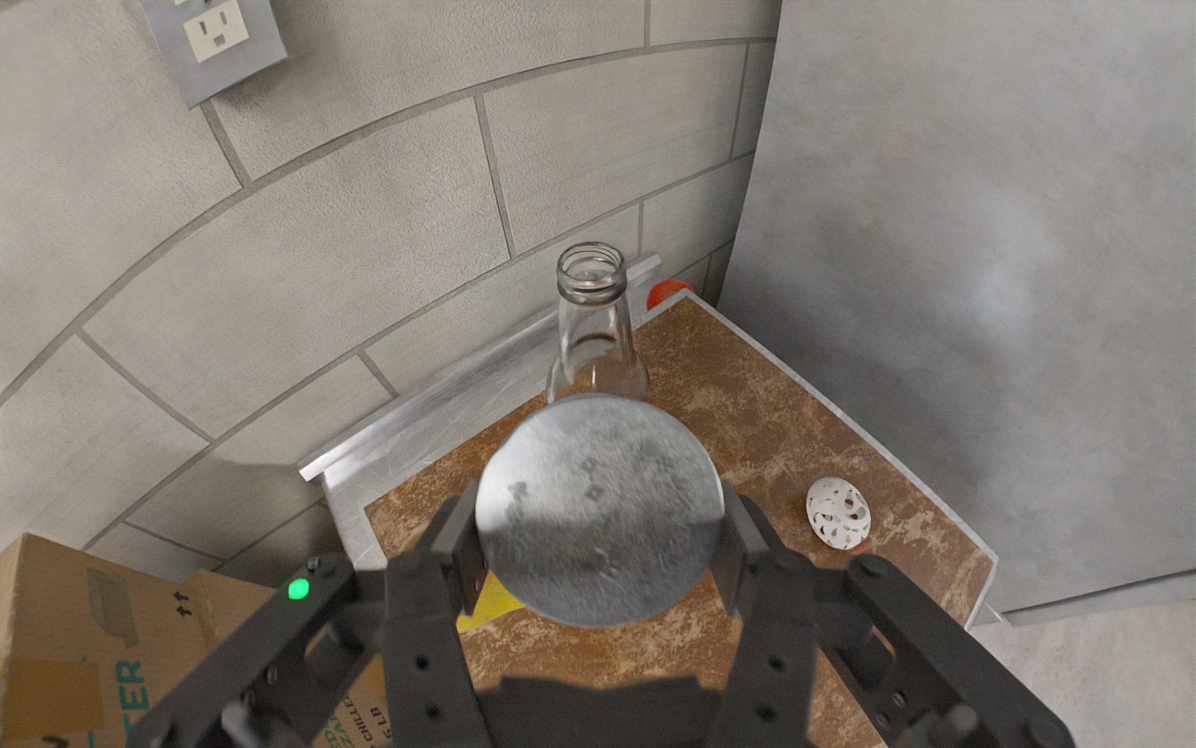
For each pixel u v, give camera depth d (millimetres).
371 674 386
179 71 116
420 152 302
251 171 216
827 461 297
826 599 63
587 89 361
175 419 262
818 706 180
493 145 342
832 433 312
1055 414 239
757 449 310
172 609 192
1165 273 109
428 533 90
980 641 521
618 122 414
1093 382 193
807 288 471
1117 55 83
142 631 144
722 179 620
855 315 428
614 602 88
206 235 215
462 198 359
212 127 175
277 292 286
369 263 335
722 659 213
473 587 86
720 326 393
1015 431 290
